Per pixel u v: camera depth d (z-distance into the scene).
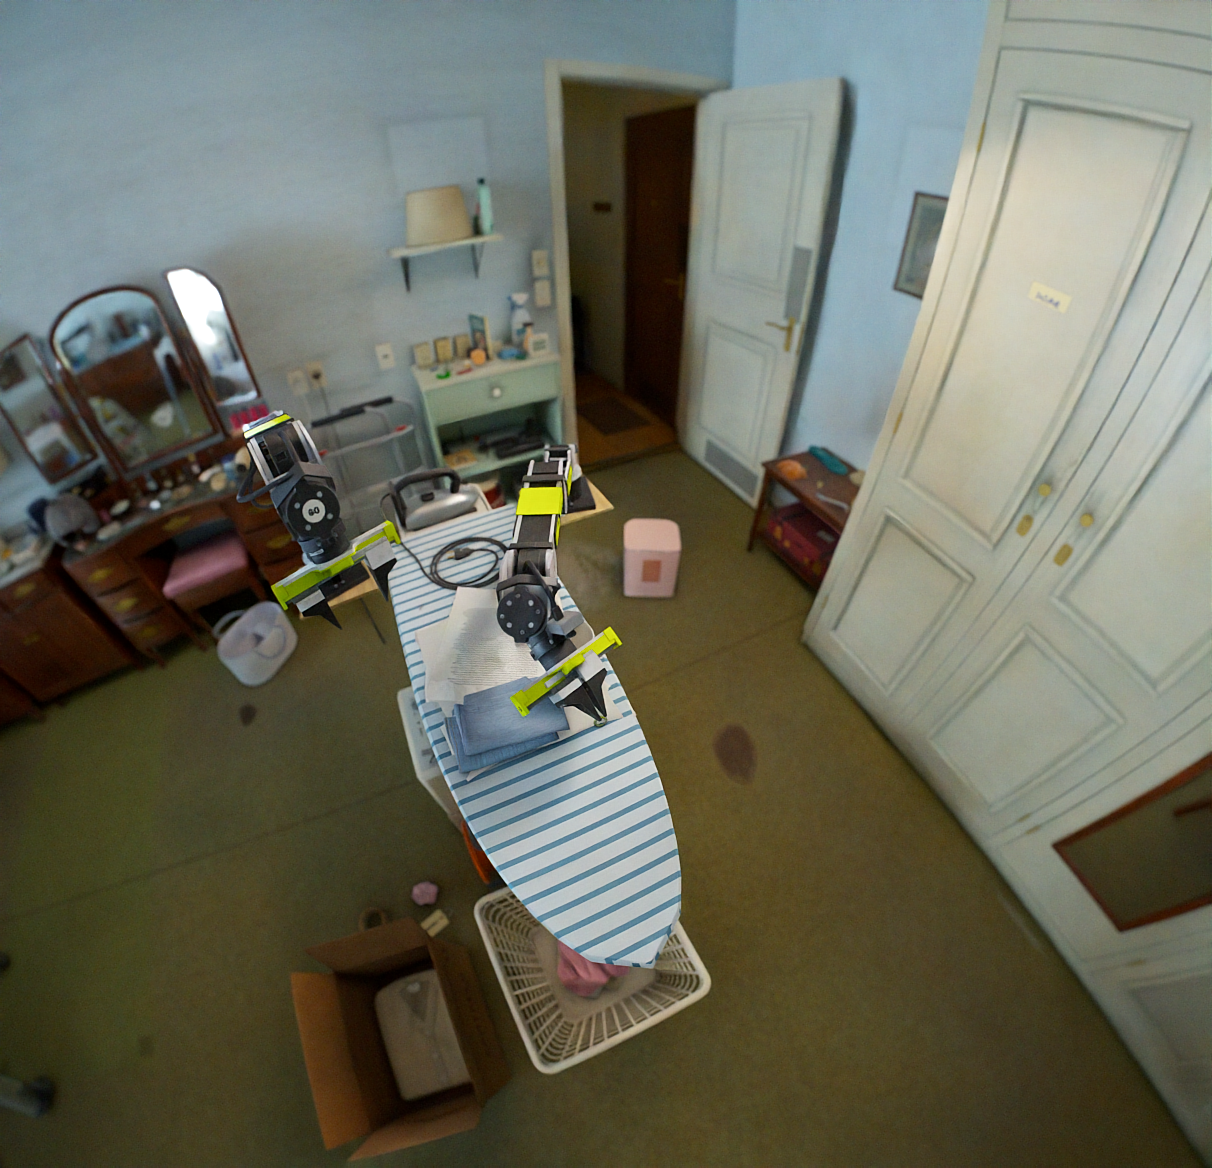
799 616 2.092
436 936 1.243
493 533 1.131
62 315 1.048
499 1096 0.941
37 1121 0.587
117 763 1.558
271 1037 0.981
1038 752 1.031
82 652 1.623
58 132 0.691
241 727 1.721
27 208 0.781
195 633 1.930
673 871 0.616
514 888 0.603
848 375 1.869
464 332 2.012
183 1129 0.736
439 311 1.891
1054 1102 0.728
